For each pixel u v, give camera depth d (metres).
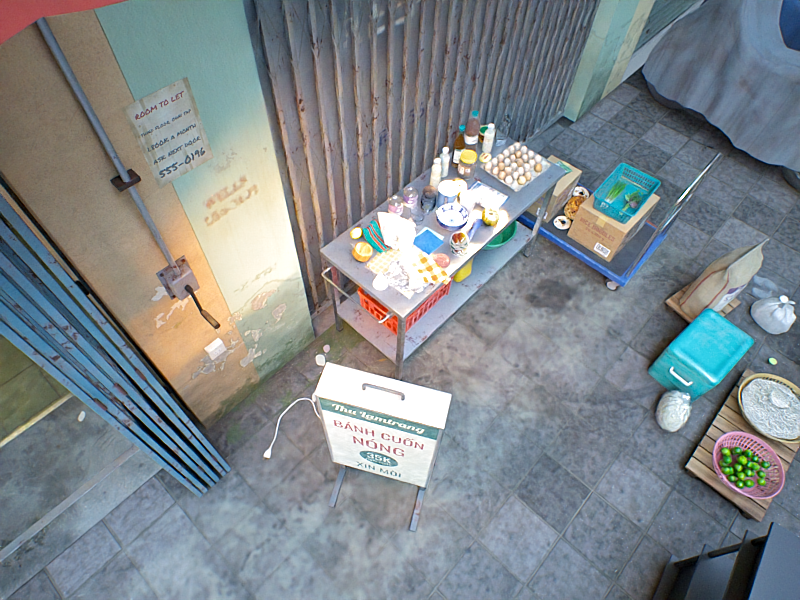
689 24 3.908
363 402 1.789
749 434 2.710
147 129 1.520
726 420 2.879
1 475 2.672
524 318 3.273
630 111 4.454
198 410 2.645
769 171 4.079
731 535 2.596
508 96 3.441
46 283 1.253
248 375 2.812
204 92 1.590
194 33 1.456
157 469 2.707
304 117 2.141
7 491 2.629
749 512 2.602
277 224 2.232
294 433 2.831
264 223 2.164
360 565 2.483
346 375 1.844
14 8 0.465
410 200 2.686
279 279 2.490
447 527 2.586
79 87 1.273
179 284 1.913
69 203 1.478
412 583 2.447
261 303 2.495
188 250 1.933
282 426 2.851
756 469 2.654
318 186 2.523
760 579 1.727
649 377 3.066
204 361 2.428
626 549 2.549
